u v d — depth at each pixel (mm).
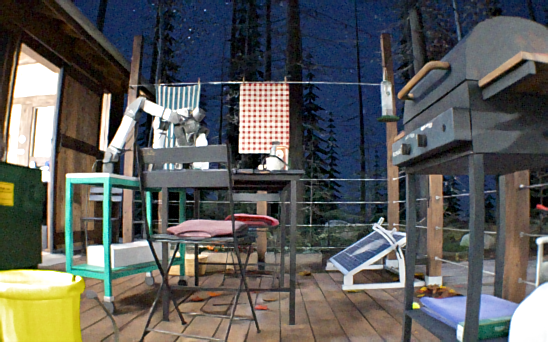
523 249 1650
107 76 5983
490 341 961
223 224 1760
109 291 1976
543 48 955
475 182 928
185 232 1632
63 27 4134
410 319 1433
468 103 951
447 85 1081
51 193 4336
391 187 3984
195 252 2948
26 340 770
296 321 2004
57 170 4448
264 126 3958
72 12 3602
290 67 5644
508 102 943
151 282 2886
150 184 1607
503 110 942
